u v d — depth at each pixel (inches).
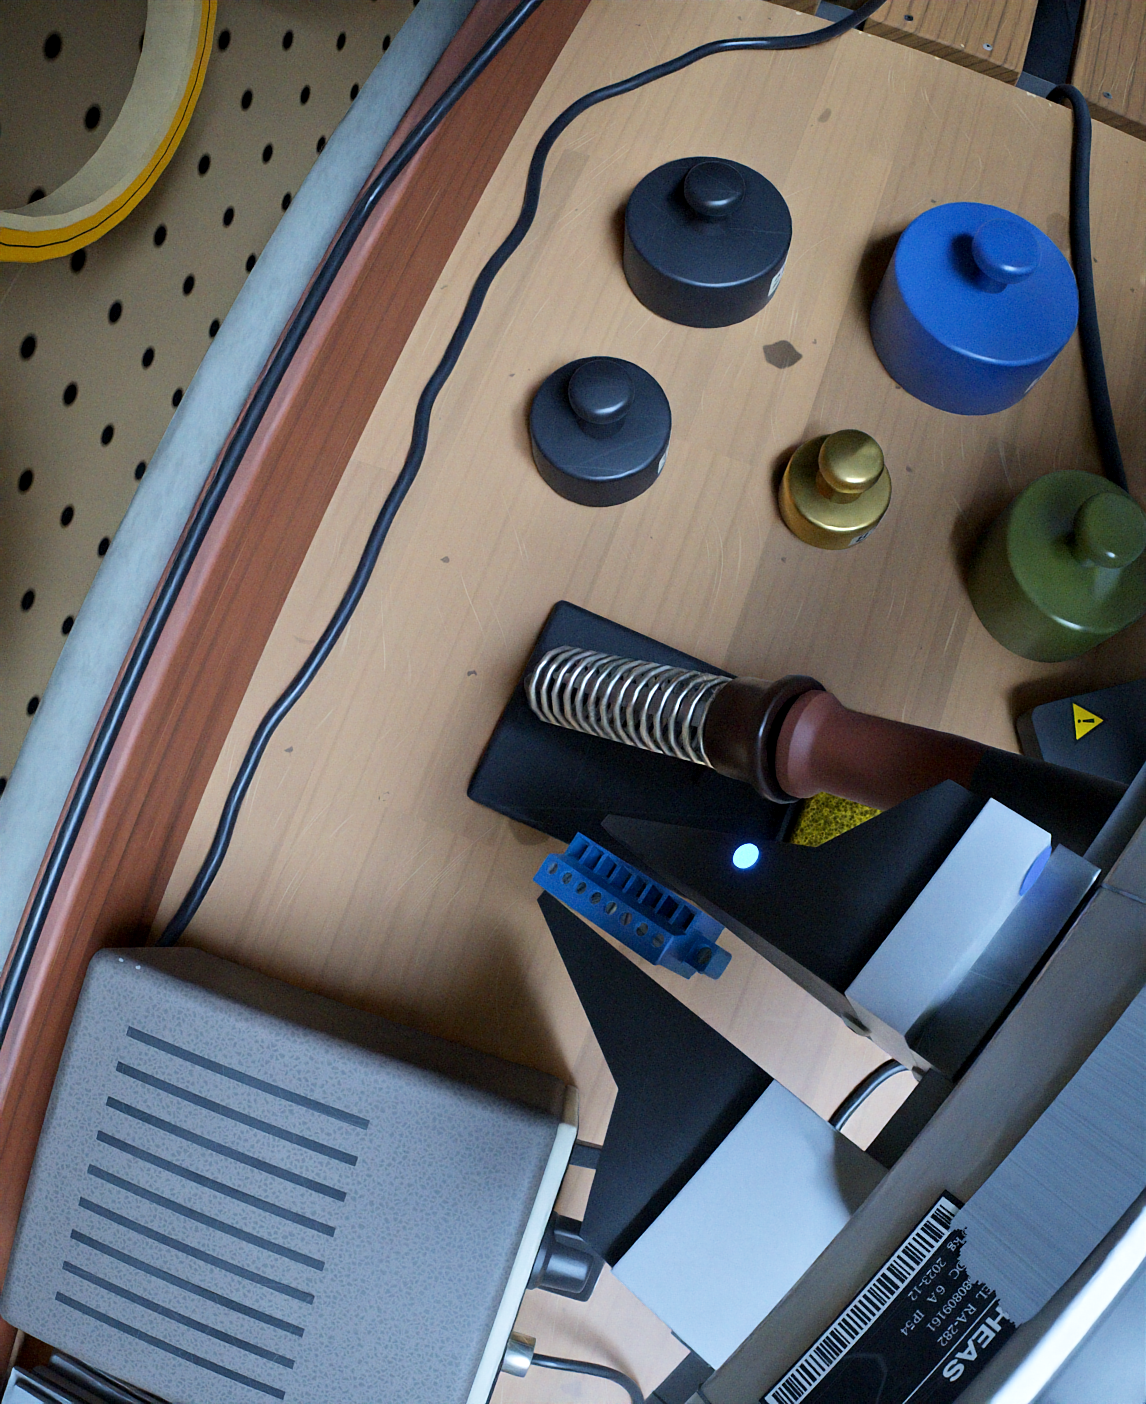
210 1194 11.13
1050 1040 3.40
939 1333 2.93
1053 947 6.34
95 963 11.66
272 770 15.54
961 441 16.44
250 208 12.03
